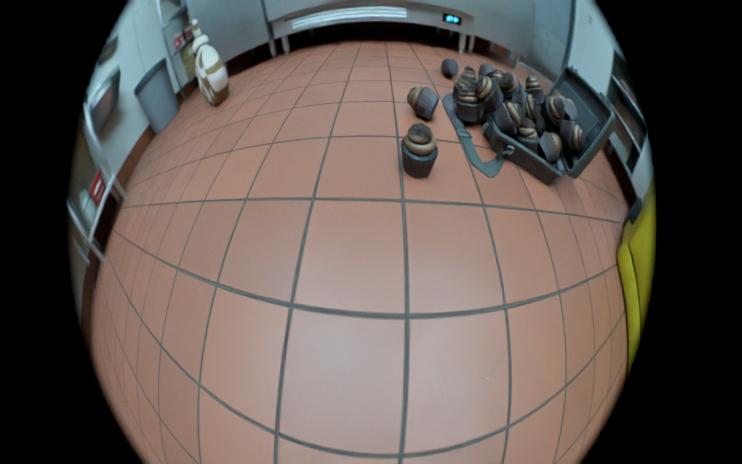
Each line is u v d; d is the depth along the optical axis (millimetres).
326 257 259
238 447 118
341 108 465
